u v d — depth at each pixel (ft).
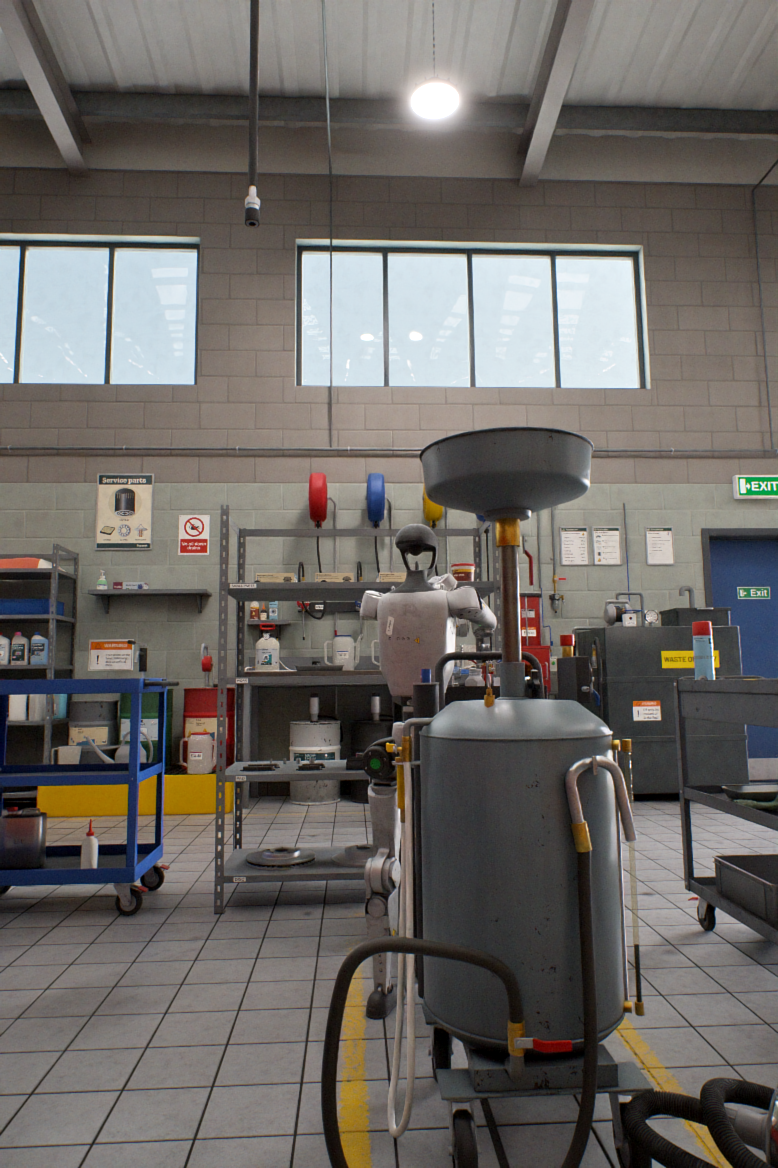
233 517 20.470
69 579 19.944
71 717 18.287
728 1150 3.750
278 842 14.005
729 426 21.551
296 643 20.140
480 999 4.638
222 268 21.334
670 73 20.509
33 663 18.429
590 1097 4.276
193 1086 5.601
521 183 21.984
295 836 14.526
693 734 18.088
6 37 17.304
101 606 19.990
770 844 13.329
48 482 20.328
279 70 20.185
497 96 21.086
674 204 22.324
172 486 20.488
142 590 19.445
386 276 21.946
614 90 20.930
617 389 21.511
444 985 4.828
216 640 20.035
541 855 4.655
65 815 16.916
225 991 7.306
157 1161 4.727
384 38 19.365
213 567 20.272
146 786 17.085
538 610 19.500
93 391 20.698
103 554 20.162
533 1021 4.536
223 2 18.374
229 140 21.827
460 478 5.169
